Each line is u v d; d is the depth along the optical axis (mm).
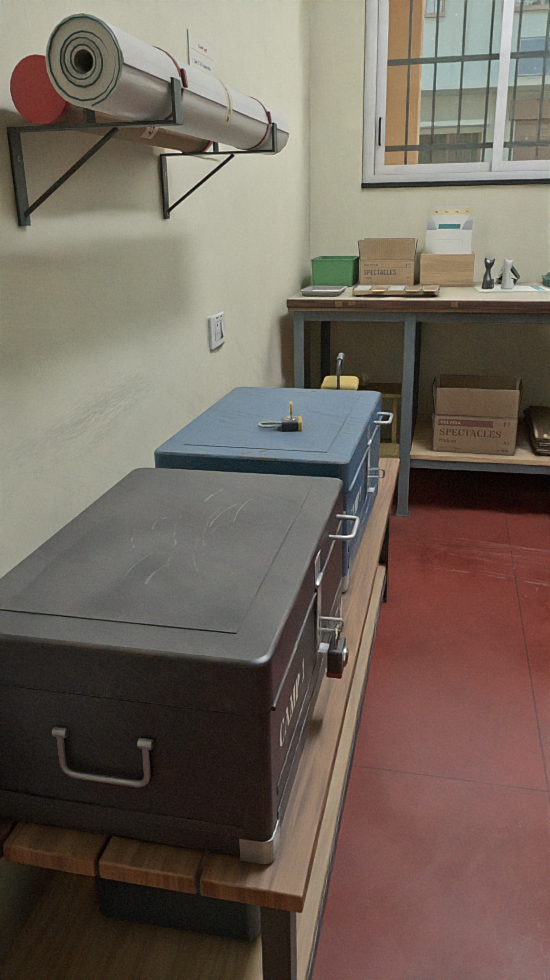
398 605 2308
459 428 2875
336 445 1457
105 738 840
